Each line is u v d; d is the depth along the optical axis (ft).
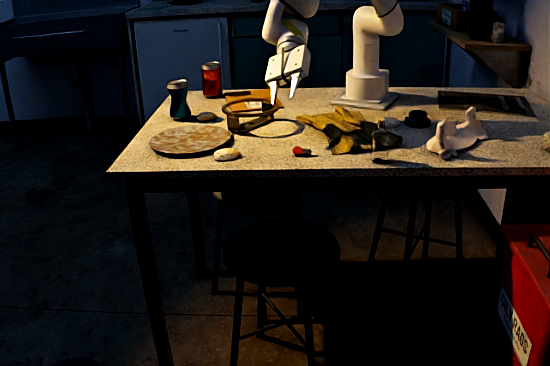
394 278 6.773
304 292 4.470
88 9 11.377
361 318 6.087
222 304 6.418
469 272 6.800
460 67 8.983
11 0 11.342
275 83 4.388
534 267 3.458
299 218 6.193
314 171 3.956
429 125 4.719
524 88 6.219
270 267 4.422
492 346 4.264
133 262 7.309
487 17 5.995
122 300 6.521
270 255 4.594
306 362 5.474
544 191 5.728
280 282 4.286
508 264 3.892
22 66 12.032
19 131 12.752
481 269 6.844
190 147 4.378
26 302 6.474
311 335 4.606
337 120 4.928
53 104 12.426
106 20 10.186
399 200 8.737
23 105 12.462
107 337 5.884
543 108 5.181
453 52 9.381
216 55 9.824
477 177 4.034
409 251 5.909
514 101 5.357
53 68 12.036
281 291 6.623
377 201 8.734
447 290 6.480
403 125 4.763
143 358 5.573
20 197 9.334
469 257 7.119
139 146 4.508
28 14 11.445
